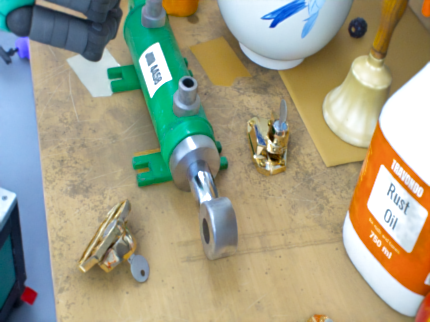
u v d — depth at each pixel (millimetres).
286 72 706
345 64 731
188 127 535
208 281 517
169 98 558
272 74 700
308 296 522
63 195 552
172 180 581
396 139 463
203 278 518
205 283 515
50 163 573
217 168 549
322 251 554
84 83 647
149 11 610
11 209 1293
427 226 463
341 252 556
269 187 593
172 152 537
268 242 551
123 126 616
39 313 1488
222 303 506
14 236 1341
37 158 1790
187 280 515
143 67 596
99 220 540
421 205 459
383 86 624
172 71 578
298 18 618
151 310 493
